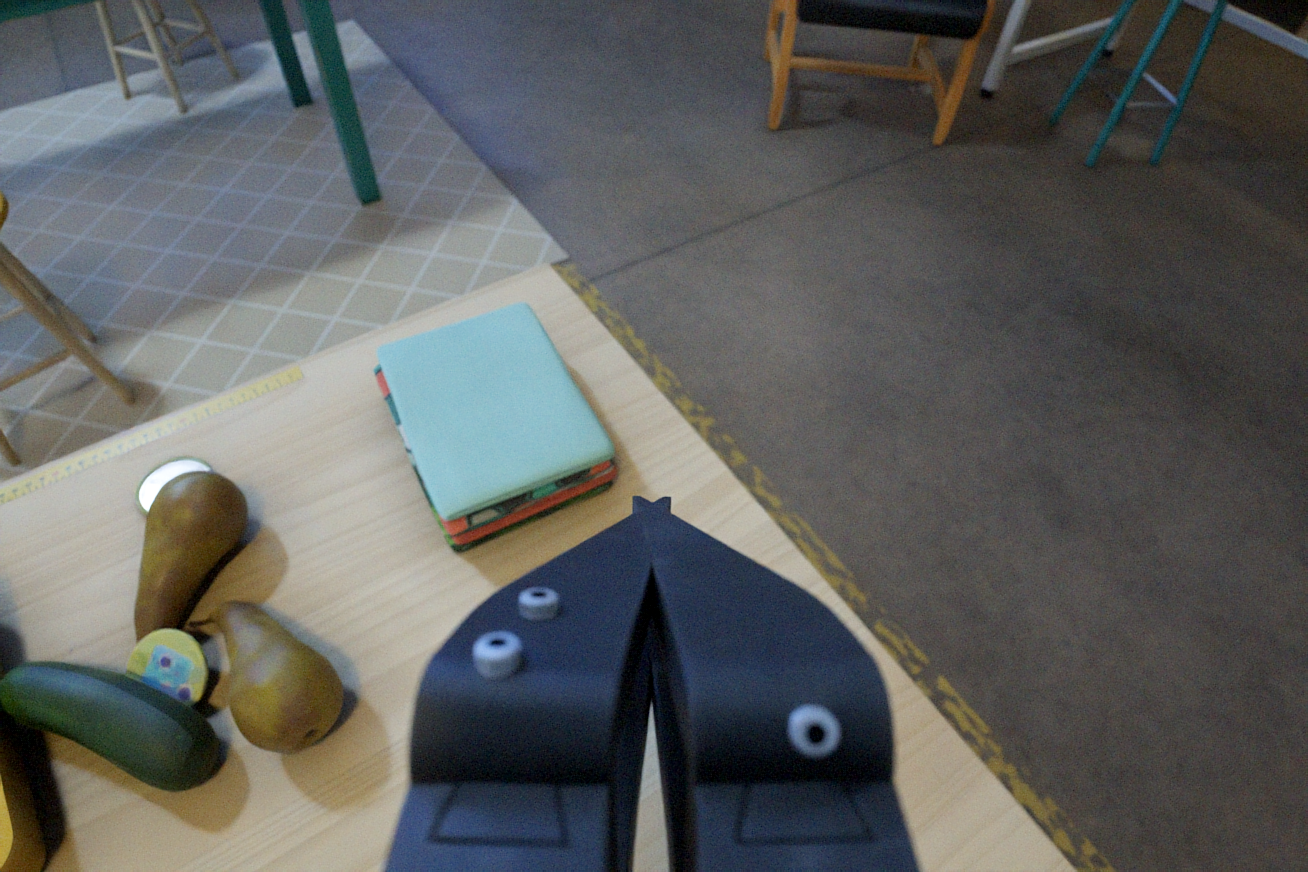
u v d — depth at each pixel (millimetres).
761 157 2287
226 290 1812
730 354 1761
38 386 1597
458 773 68
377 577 510
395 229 1983
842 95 2563
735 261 1971
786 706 69
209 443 571
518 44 2685
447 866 61
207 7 2813
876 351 1792
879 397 1701
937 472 1578
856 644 76
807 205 2144
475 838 64
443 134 2280
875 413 1671
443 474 498
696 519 552
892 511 1512
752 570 99
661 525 122
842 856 62
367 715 452
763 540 543
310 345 1710
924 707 472
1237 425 1705
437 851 62
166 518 465
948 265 2010
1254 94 2814
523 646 76
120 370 1637
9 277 1291
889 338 1822
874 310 1881
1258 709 1280
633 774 101
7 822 362
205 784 421
